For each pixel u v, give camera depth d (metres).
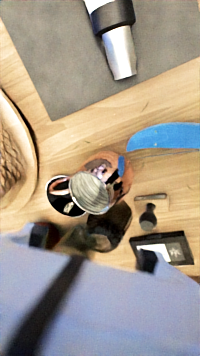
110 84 0.363
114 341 0.071
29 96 0.423
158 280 0.104
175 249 0.450
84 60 0.360
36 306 0.057
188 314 0.086
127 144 0.381
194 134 0.340
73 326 0.072
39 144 0.464
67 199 0.492
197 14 0.291
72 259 0.101
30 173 0.455
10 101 0.410
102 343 0.069
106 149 0.420
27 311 0.054
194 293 0.100
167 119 0.363
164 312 0.085
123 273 0.103
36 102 0.424
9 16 0.367
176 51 0.315
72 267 0.091
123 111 0.379
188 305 0.092
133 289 0.093
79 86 0.381
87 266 0.102
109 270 0.103
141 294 0.092
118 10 0.267
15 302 0.074
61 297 0.065
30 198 0.541
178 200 0.419
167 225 0.451
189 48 0.309
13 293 0.077
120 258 0.533
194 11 0.290
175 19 0.300
